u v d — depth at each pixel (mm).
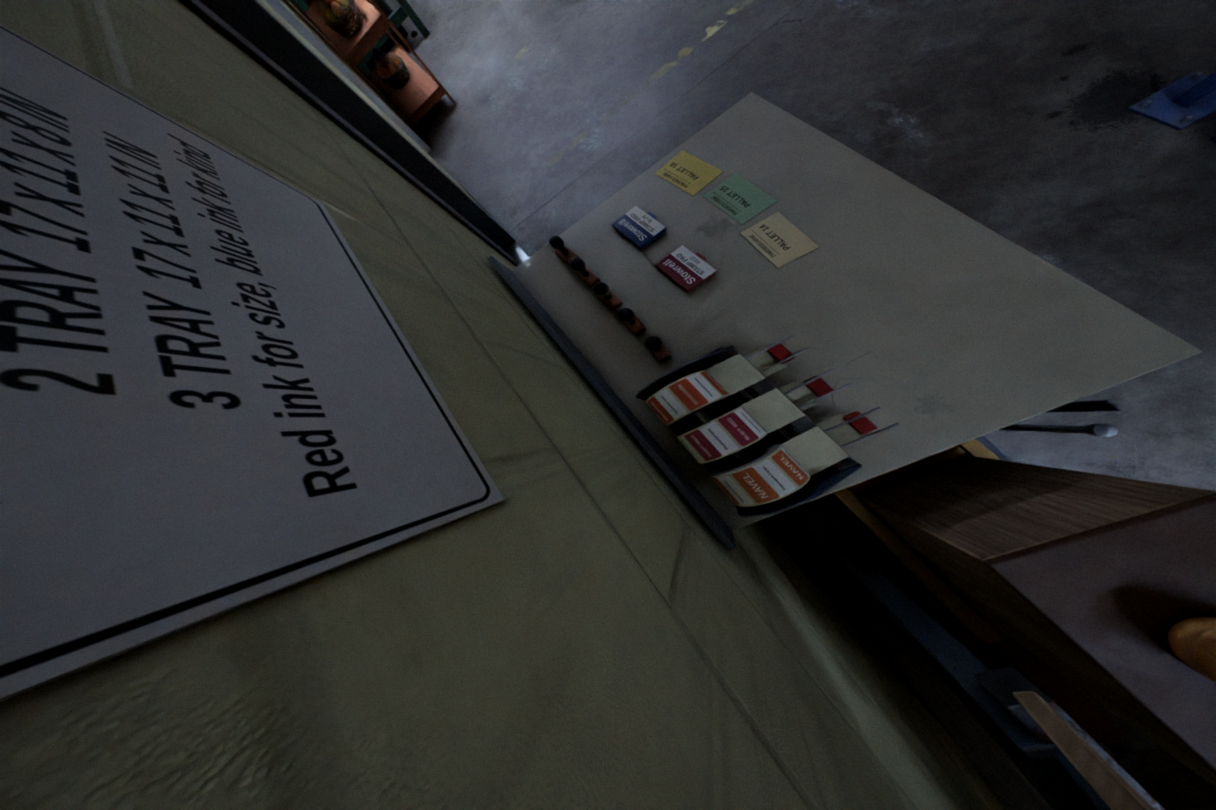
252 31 837
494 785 93
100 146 144
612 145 1728
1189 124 996
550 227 1811
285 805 66
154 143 172
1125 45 1071
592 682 142
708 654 233
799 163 541
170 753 61
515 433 250
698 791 143
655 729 150
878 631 866
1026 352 419
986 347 433
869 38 1345
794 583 741
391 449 147
